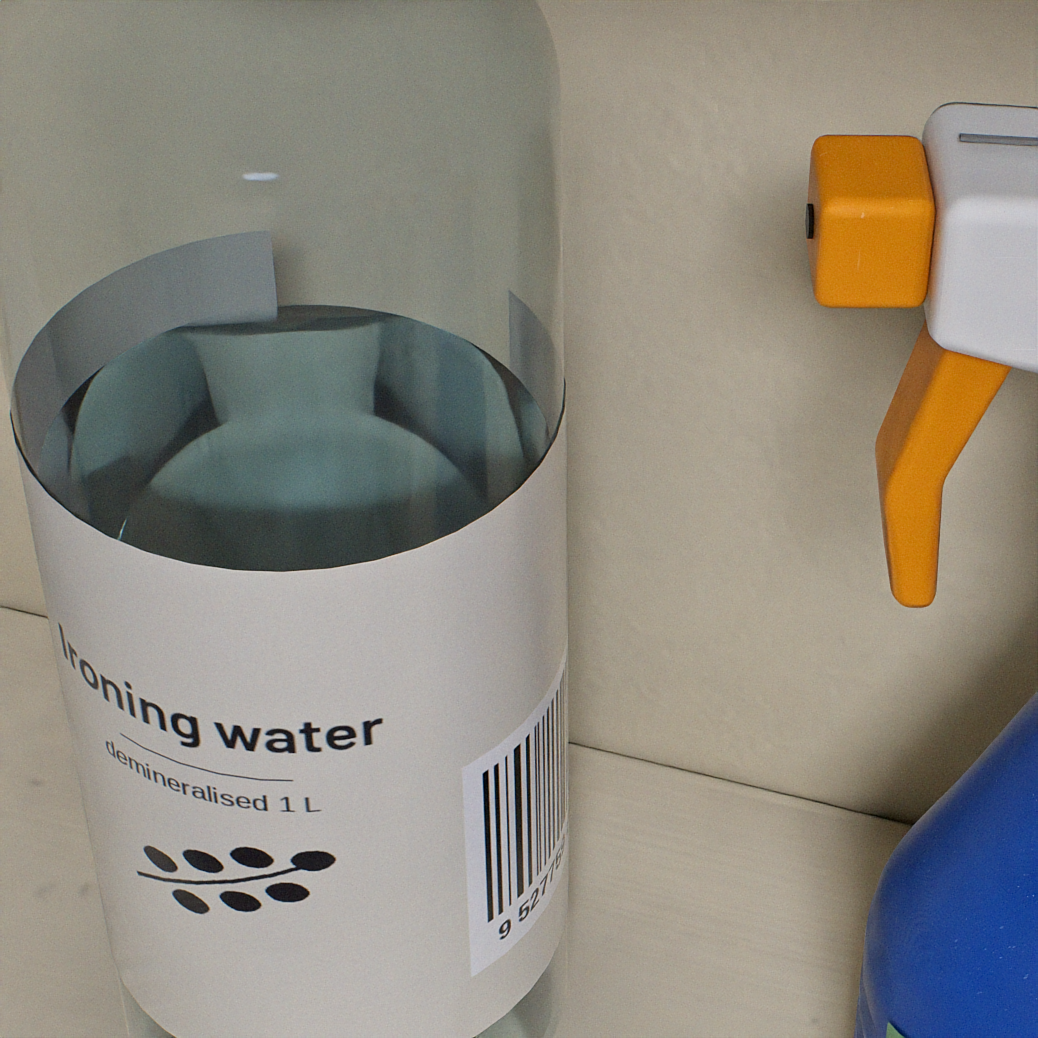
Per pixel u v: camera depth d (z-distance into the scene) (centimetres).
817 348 48.0
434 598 39.5
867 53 43.7
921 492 35.6
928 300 33.3
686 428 50.0
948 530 50.1
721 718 54.9
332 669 39.5
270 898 42.8
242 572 38.0
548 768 44.9
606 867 53.9
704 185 46.2
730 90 44.8
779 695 54.1
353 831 42.0
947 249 32.4
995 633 51.6
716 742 55.4
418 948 44.5
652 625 53.6
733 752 55.5
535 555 41.1
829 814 55.4
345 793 41.4
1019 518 49.5
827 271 32.8
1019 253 32.4
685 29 44.2
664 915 53.1
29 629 57.1
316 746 40.5
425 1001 45.5
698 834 54.7
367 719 40.4
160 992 45.7
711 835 54.7
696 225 46.8
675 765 56.2
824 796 55.8
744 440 49.8
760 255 46.9
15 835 53.1
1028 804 39.9
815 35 43.7
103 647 40.1
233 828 41.8
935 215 32.6
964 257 32.4
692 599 52.9
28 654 56.6
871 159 32.9
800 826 55.1
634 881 53.7
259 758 40.6
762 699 54.3
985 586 50.8
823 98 44.5
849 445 49.3
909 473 35.3
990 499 49.4
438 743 41.5
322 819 41.7
